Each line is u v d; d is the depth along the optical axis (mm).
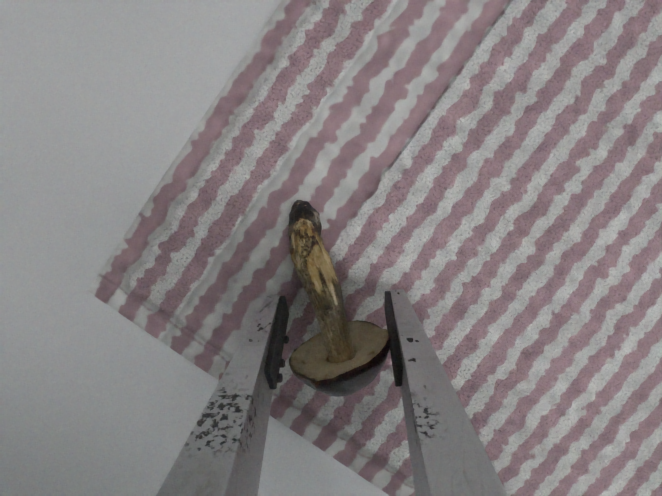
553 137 130
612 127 130
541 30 127
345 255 134
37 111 130
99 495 144
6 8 127
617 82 128
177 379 140
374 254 134
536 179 132
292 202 132
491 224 133
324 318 113
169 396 141
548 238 134
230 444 77
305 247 117
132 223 132
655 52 128
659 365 139
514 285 135
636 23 127
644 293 136
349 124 129
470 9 126
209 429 80
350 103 128
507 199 132
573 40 127
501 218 133
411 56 127
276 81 128
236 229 132
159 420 142
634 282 135
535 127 130
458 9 126
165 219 132
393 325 109
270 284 134
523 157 131
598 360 138
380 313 136
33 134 131
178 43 128
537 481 143
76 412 141
